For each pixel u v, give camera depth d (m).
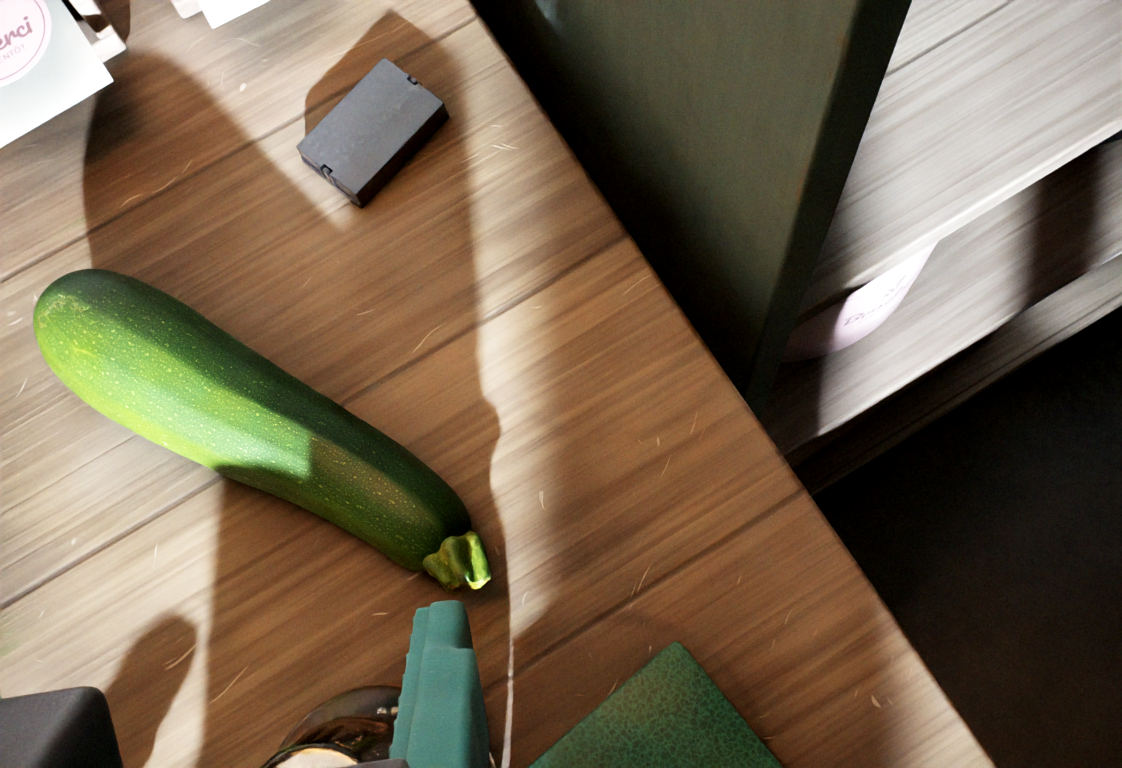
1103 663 1.264
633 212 0.589
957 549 1.312
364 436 0.425
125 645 0.441
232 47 0.519
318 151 0.486
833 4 0.288
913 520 1.325
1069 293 1.269
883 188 0.541
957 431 1.353
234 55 0.518
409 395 0.463
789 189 0.379
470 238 0.483
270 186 0.497
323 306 0.478
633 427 0.453
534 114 0.498
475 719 0.219
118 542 0.453
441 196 0.490
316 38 0.518
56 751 0.150
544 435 0.454
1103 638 1.272
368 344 0.471
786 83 0.338
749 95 0.368
